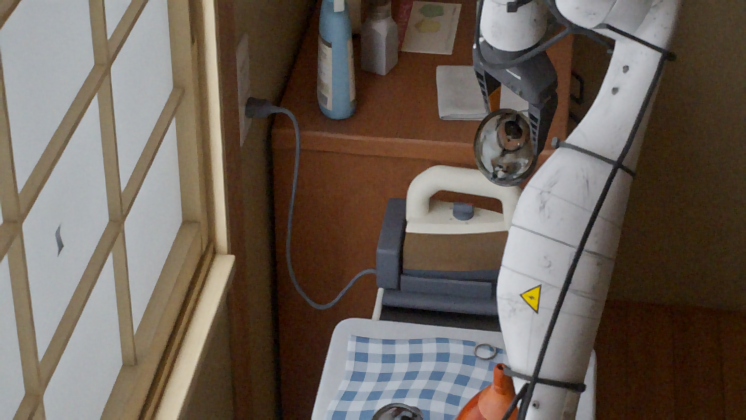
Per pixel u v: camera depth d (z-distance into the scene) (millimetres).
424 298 2081
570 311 1222
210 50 1894
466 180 2058
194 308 1927
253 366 2287
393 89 2336
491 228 2078
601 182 1224
